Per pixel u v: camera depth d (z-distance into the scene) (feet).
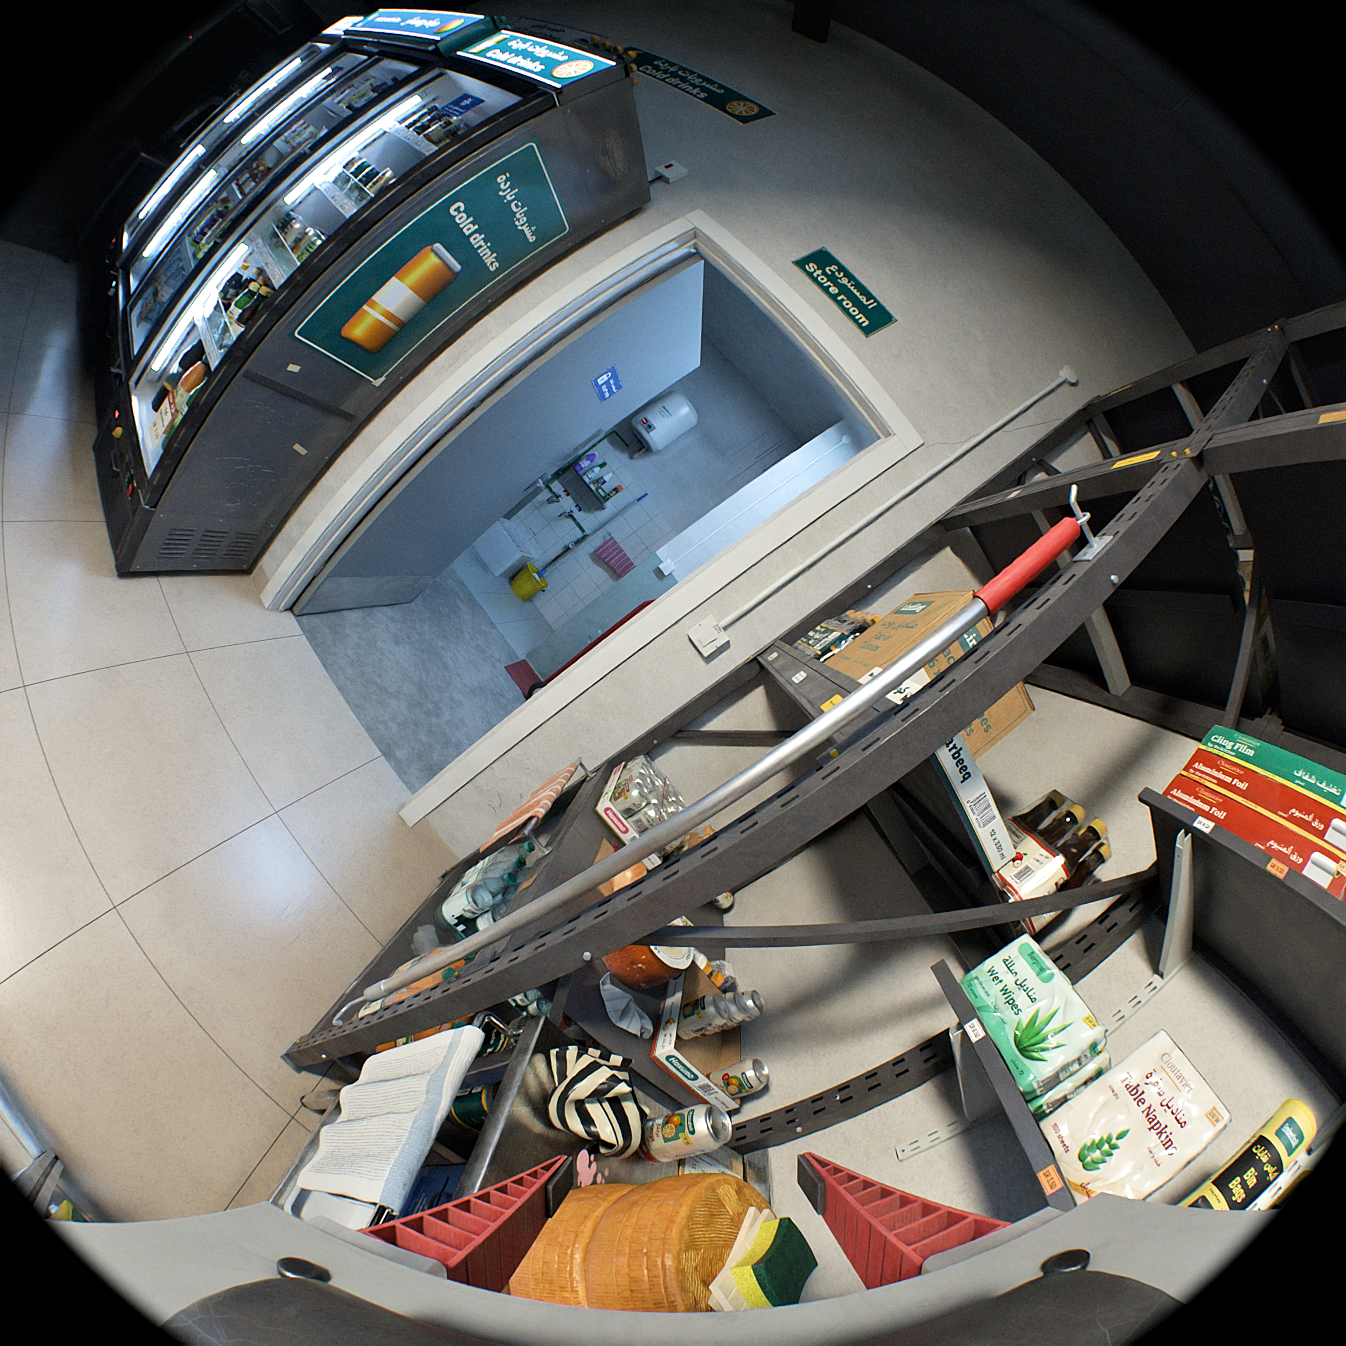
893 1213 0.185
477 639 9.979
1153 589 1.994
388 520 5.235
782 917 3.937
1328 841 0.403
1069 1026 0.930
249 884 2.932
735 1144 1.905
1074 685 3.253
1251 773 0.881
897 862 3.536
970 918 1.579
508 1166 0.988
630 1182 1.238
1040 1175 0.539
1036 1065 0.907
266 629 4.702
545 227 3.241
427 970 1.841
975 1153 1.183
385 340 3.415
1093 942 1.560
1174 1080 0.478
